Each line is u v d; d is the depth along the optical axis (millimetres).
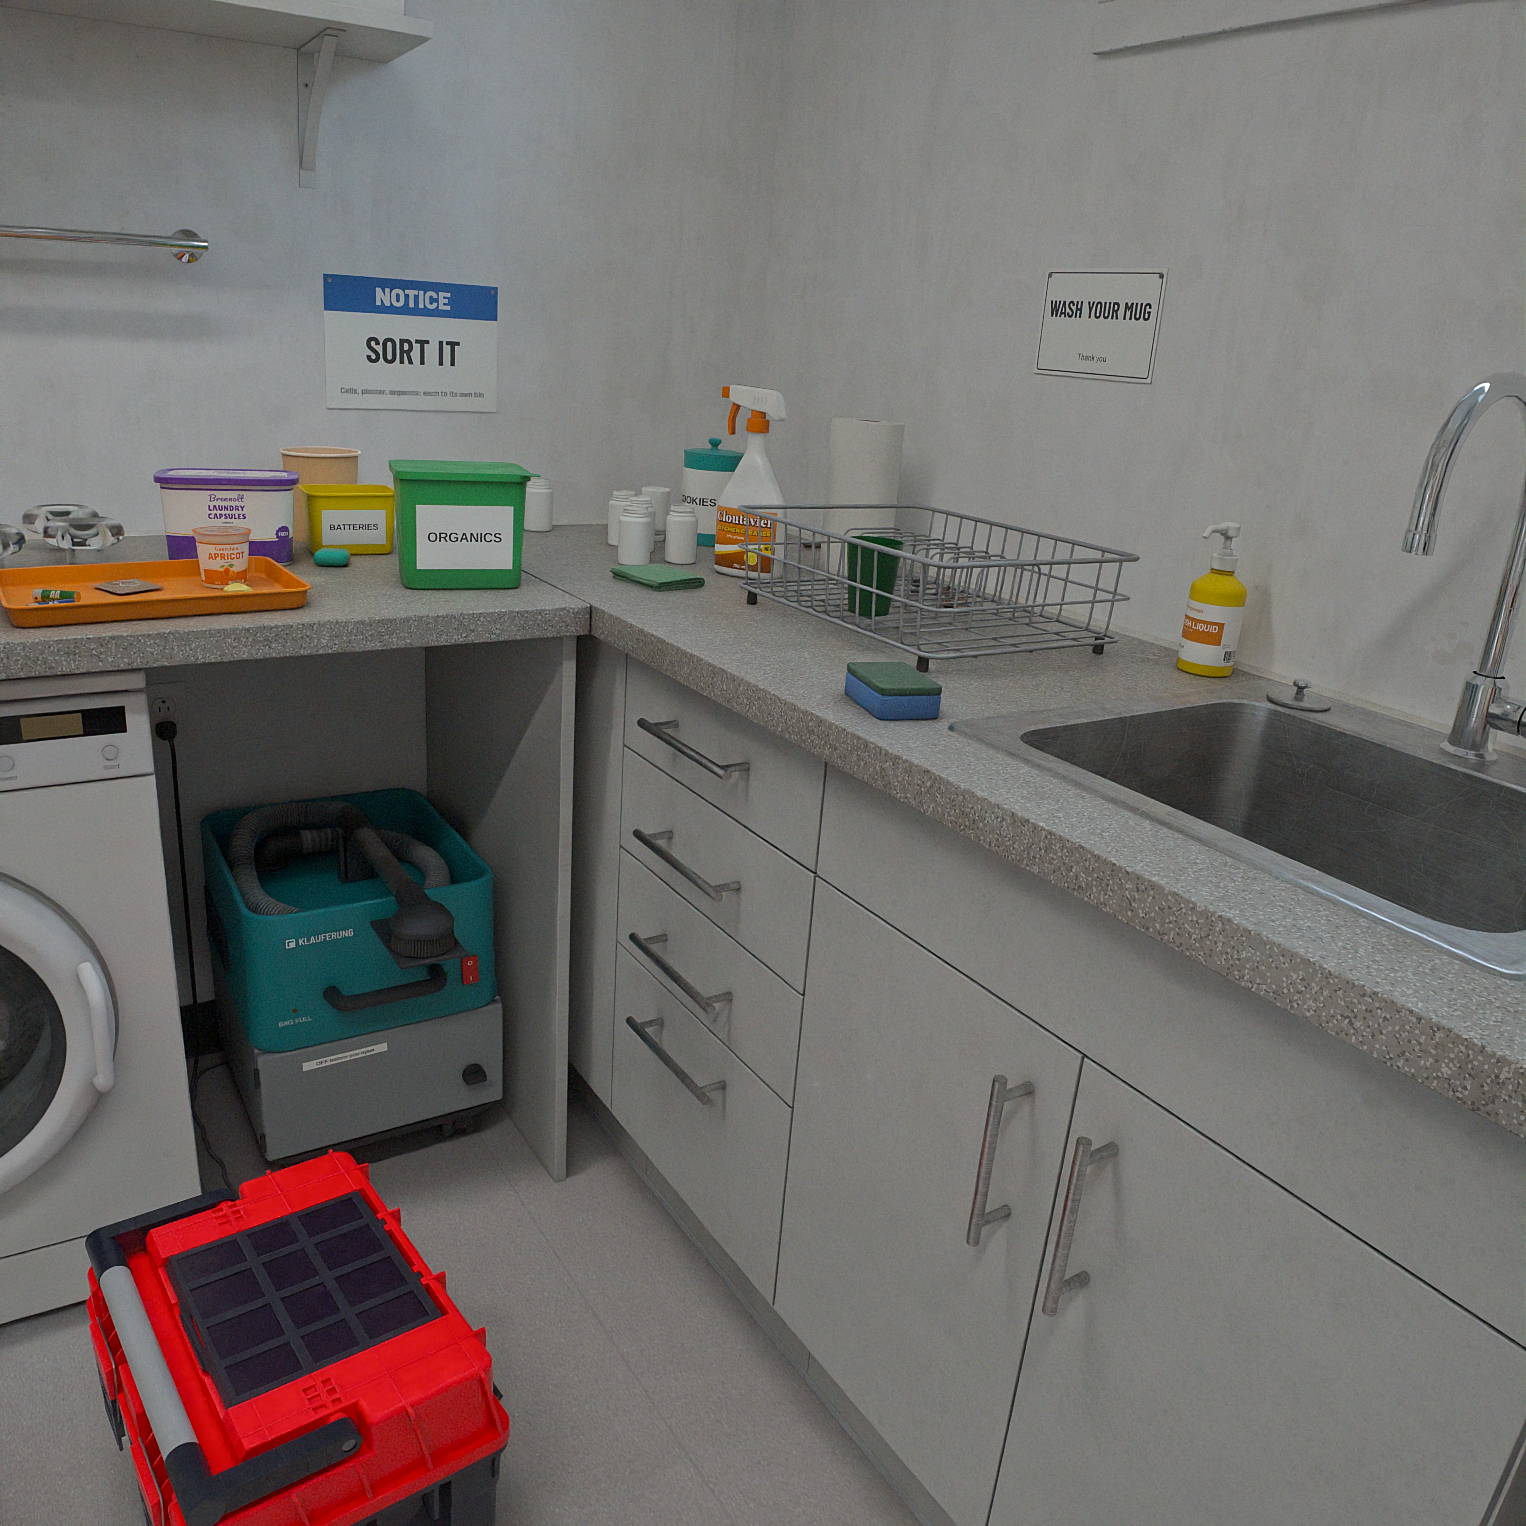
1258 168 1343
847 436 1771
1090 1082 938
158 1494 995
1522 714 1093
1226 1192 837
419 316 1879
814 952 1249
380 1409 1039
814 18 1982
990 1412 1090
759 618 1502
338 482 1763
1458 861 1118
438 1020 1754
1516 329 1134
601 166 1962
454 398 1951
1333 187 1271
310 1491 1005
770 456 2250
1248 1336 833
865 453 1769
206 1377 1065
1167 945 808
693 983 1487
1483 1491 692
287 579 1445
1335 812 1222
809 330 2101
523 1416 1415
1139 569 1563
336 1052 1678
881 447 1769
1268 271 1351
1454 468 1203
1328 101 1261
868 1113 1201
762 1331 1574
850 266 1985
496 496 1508
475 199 1870
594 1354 1516
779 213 2133
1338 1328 769
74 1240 1467
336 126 1728
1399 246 1220
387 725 2066
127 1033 1423
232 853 1791
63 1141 1375
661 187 2029
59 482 1679
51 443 1658
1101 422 1585
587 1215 1763
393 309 1854
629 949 1635
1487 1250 679
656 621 1444
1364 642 1311
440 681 1998
